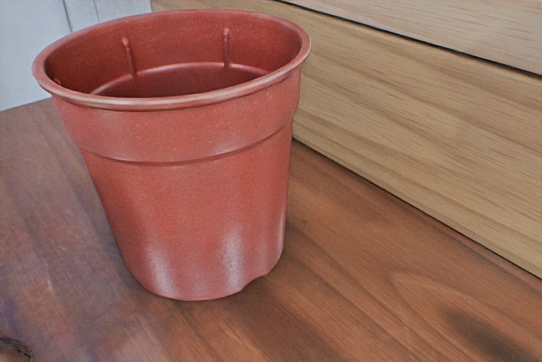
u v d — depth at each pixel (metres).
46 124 0.595
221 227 0.314
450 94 0.358
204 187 0.292
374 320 0.333
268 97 0.279
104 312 0.348
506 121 0.331
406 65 0.380
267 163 0.311
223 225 0.314
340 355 0.311
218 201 0.302
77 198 0.465
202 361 0.312
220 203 0.303
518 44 0.306
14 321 0.345
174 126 0.261
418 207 0.424
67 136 0.567
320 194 0.454
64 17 1.109
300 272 0.373
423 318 0.333
